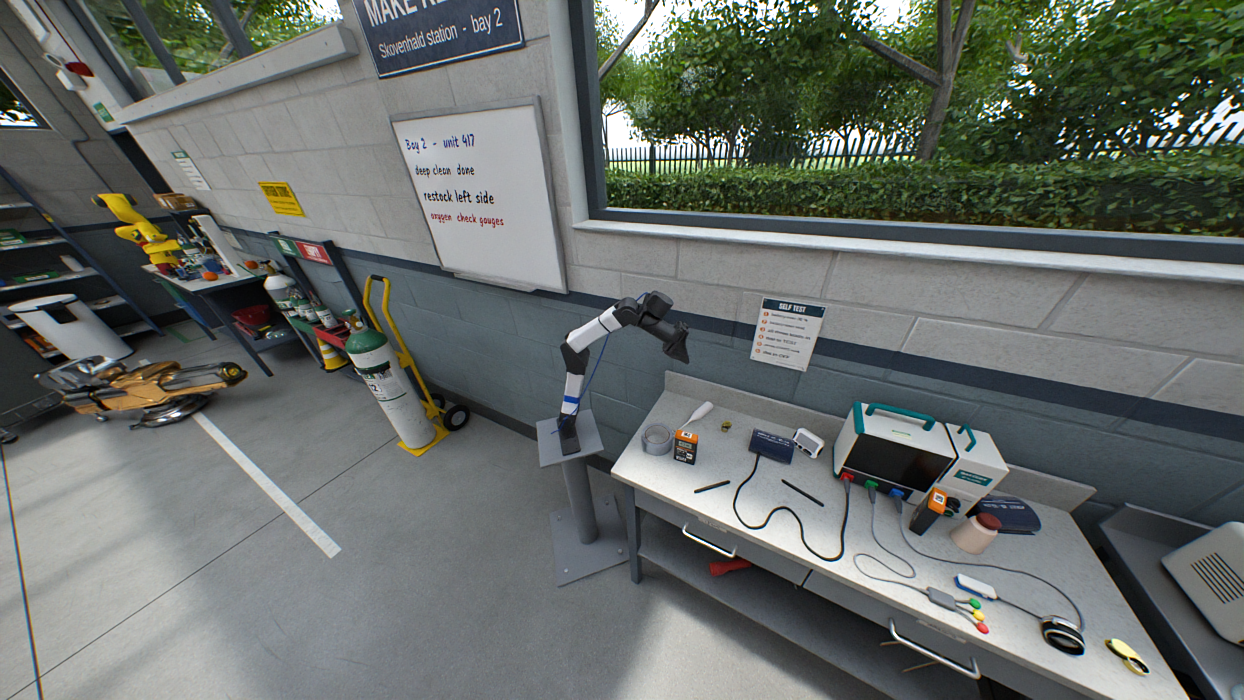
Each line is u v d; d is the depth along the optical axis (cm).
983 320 76.5
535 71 97.4
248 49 180.6
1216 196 282.5
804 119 743.1
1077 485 81.8
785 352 103.4
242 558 162.9
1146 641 63.6
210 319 327.2
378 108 136.2
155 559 163.8
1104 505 83.7
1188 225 296.5
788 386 109.7
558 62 95.0
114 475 209.8
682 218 108.0
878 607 76.5
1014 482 88.4
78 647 134.5
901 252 76.0
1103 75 374.6
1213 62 285.9
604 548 160.4
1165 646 93.7
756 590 117.7
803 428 105.7
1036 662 61.5
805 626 108.5
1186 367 65.1
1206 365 63.7
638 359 137.0
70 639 136.9
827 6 438.6
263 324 338.7
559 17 91.6
